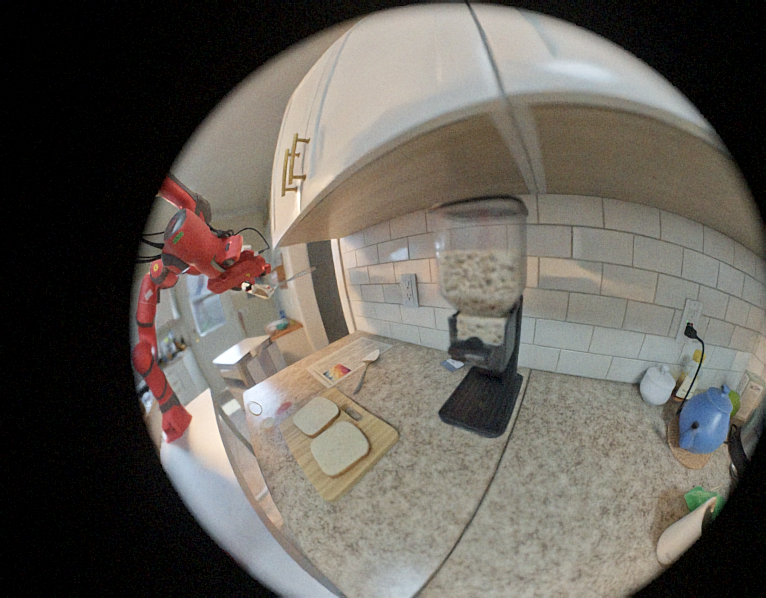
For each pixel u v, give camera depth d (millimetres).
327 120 145
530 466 237
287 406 354
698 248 150
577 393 376
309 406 338
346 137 147
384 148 138
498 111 88
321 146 174
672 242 196
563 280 374
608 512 114
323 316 2253
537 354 471
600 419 288
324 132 159
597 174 168
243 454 655
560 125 89
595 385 385
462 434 321
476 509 183
